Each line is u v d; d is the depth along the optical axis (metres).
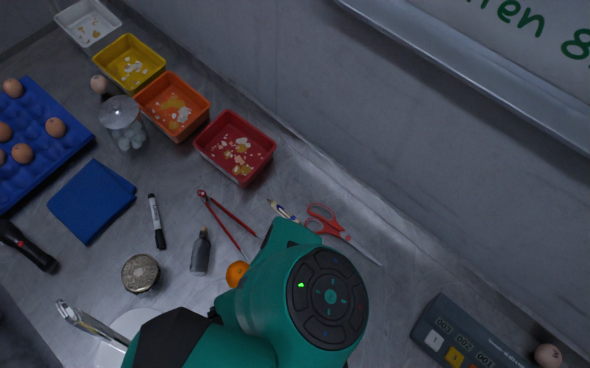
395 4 0.645
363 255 0.919
